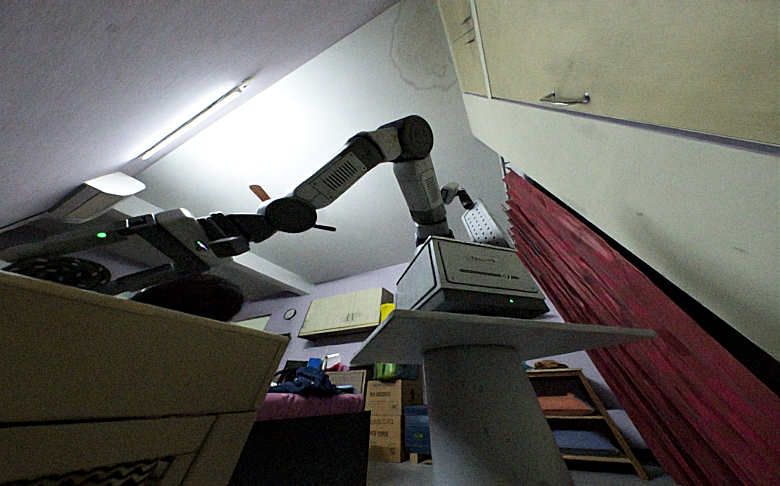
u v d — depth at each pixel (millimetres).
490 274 377
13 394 131
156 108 1058
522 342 305
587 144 623
